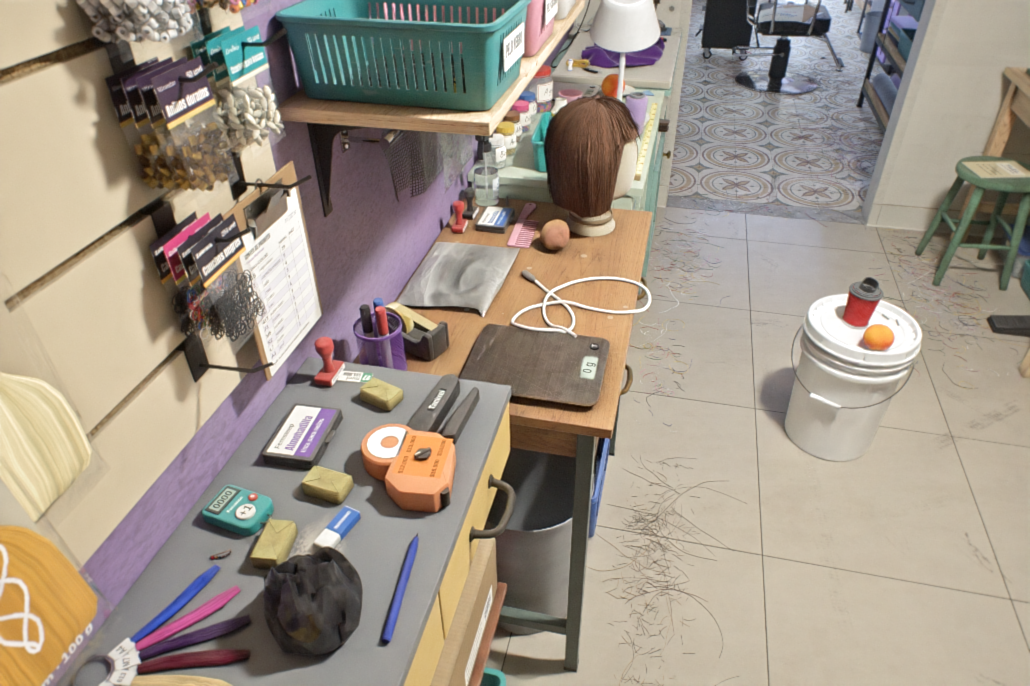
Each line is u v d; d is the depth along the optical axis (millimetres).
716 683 1622
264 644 742
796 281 3008
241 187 873
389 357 1229
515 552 1505
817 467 2153
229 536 854
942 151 3148
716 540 1941
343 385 1079
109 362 702
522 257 1587
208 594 790
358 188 1244
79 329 661
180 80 662
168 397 795
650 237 2781
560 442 1267
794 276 3041
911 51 3057
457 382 1034
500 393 1061
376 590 792
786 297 2910
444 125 914
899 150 3184
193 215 780
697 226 3418
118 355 713
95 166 654
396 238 1447
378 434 941
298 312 994
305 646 713
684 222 3453
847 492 2073
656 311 2837
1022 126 3018
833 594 1803
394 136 1157
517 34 961
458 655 1105
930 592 1805
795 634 1716
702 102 4884
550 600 1644
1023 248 2957
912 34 4090
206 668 722
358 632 752
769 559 1889
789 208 3563
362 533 856
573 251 1607
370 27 889
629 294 1461
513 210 1737
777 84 5094
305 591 721
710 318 2794
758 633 1719
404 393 1063
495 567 1317
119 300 705
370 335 1209
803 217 3483
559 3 1321
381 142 1142
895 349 1942
